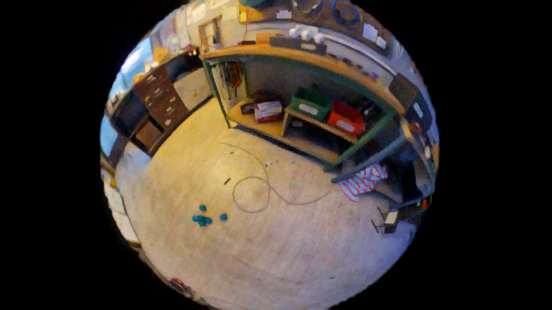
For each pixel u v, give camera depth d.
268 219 0.706
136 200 0.554
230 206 0.743
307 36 0.404
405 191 0.579
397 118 0.271
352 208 0.722
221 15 0.388
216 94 0.765
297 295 0.282
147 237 0.361
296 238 0.623
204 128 1.180
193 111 1.370
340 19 0.200
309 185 0.857
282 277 0.429
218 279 0.364
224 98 1.162
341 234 0.604
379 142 0.773
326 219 0.693
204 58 0.478
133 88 0.337
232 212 0.719
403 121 0.225
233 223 0.672
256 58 0.399
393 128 0.561
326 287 0.292
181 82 0.905
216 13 0.357
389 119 0.278
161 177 0.797
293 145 0.860
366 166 0.484
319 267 0.457
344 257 0.469
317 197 0.799
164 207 0.638
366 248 0.459
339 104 0.569
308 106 0.534
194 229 0.597
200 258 0.458
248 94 1.189
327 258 0.497
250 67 0.892
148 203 0.602
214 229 0.628
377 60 0.297
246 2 0.221
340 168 0.946
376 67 0.350
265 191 0.825
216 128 1.180
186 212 0.664
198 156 0.968
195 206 0.707
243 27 0.519
